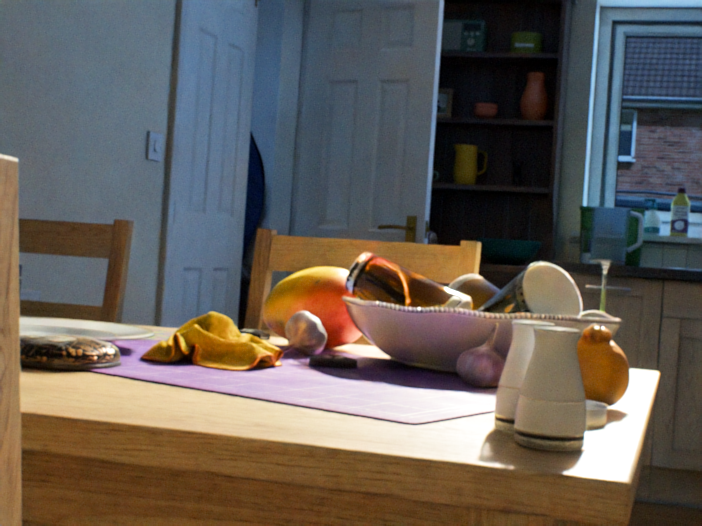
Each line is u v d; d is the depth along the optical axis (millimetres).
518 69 4974
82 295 3044
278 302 1519
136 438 810
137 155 3292
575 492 725
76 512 895
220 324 1275
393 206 4439
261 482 853
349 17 4568
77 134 2964
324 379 1157
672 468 4305
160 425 813
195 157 3682
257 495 853
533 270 1277
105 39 3071
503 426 891
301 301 1501
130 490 882
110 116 3125
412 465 754
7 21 2632
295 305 1504
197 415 872
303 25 4703
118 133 3175
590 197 5078
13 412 555
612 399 1070
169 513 873
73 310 2092
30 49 2730
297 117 4708
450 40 4886
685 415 4240
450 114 4916
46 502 902
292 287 1516
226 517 860
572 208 4931
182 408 904
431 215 5072
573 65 4938
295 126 4698
